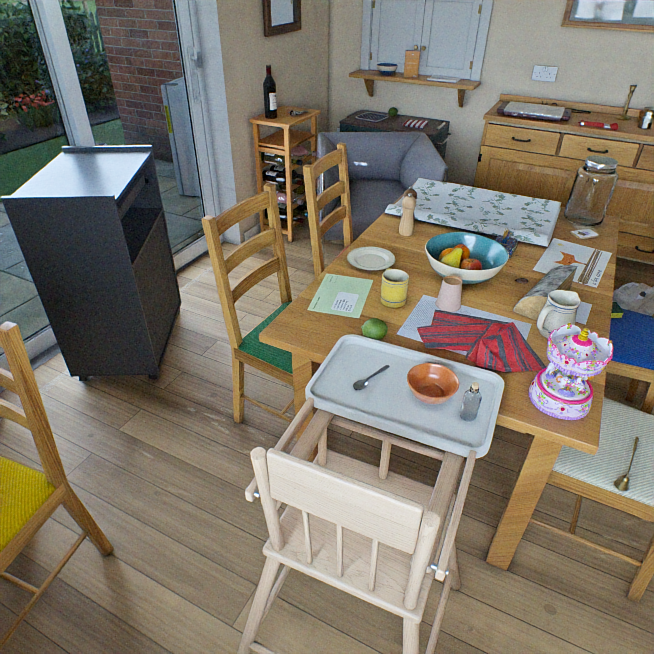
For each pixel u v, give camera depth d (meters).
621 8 2.896
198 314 2.812
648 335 1.936
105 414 2.194
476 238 1.747
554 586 1.605
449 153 3.812
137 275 2.074
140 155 2.219
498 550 1.606
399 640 1.475
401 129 3.427
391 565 1.065
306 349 1.380
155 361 2.266
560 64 3.188
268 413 2.208
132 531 1.749
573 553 1.695
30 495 1.340
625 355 1.839
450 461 1.074
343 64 3.820
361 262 1.763
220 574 1.630
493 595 1.582
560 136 3.012
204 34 2.759
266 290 3.019
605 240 1.932
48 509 1.360
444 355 1.364
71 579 1.610
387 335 1.434
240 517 1.797
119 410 2.214
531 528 1.770
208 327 2.714
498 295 1.609
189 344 2.595
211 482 1.916
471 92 3.515
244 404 2.251
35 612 1.526
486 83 3.442
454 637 1.482
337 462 1.283
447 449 1.084
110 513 1.804
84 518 1.517
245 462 1.994
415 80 3.456
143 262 2.157
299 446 1.103
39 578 1.611
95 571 1.632
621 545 1.719
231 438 2.092
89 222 1.850
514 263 1.779
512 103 3.219
